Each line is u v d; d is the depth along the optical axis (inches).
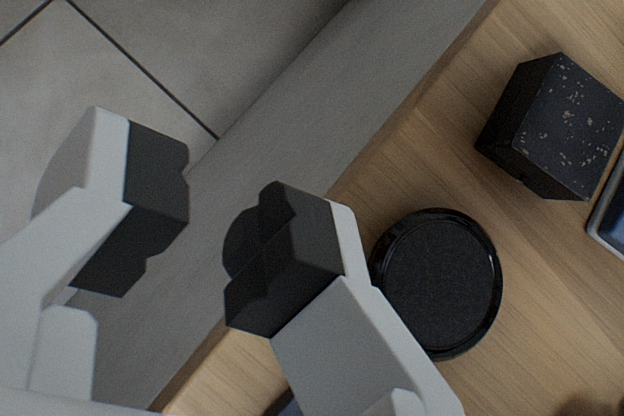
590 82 14.40
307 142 20.46
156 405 12.67
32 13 39.56
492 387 14.29
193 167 40.74
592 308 15.37
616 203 15.12
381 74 19.76
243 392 12.65
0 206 37.51
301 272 4.08
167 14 42.06
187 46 42.18
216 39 42.84
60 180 3.73
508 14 15.81
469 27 16.16
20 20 39.26
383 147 14.31
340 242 4.38
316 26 45.17
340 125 18.78
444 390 3.94
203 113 41.89
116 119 3.85
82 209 3.25
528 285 14.93
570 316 15.16
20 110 38.55
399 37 21.98
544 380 14.71
